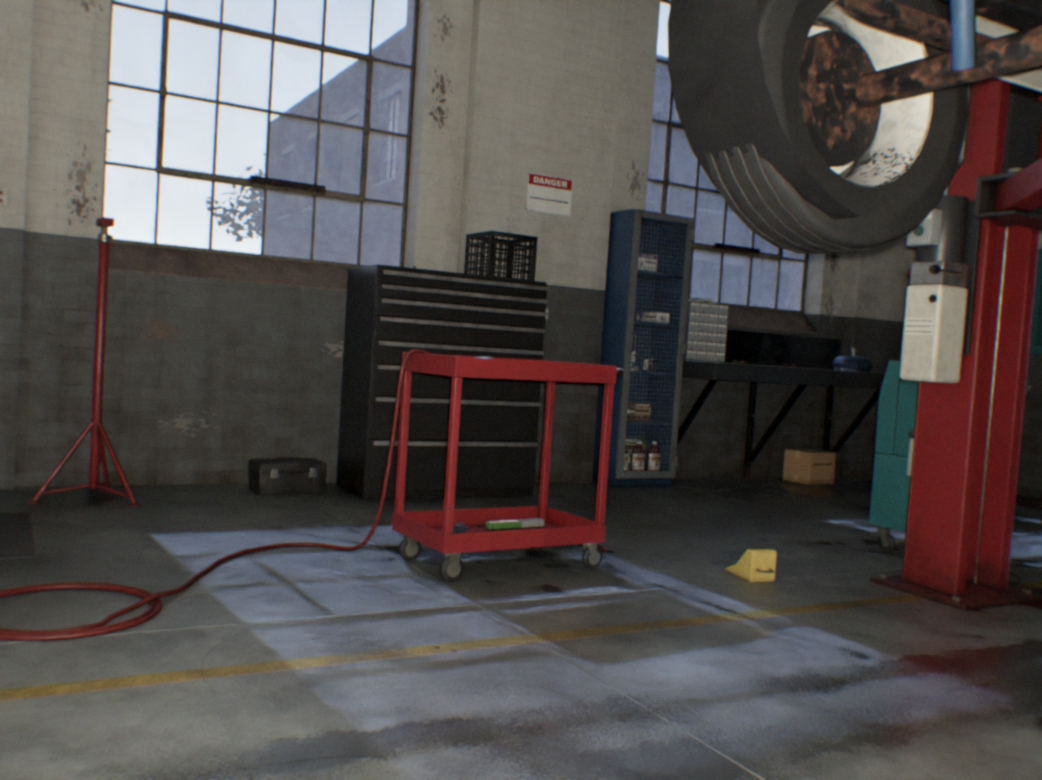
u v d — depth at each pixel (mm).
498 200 6143
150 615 2894
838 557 4553
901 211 2378
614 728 2291
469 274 5526
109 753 1983
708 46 2157
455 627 3024
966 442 3803
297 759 2012
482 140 6056
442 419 5489
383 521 4706
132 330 5222
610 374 3889
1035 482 7346
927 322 3747
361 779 1940
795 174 2153
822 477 7378
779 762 2157
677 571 4027
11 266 4828
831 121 2404
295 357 5675
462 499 5533
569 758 2105
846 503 6412
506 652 2809
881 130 2535
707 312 6952
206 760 1980
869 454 8021
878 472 4761
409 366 3814
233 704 2285
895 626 3380
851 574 4193
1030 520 6184
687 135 2329
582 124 6408
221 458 5508
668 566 4112
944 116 2440
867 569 4321
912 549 4009
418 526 3707
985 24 2848
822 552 4651
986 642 3252
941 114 2437
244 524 4413
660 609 3401
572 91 6351
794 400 7043
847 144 2437
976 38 2124
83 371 5118
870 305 7892
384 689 2448
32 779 1850
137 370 5250
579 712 2378
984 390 4102
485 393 5613
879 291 7932
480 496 5683
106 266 4706
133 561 3593
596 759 2109
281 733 2137
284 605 3143
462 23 6037
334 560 3820
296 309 5656
